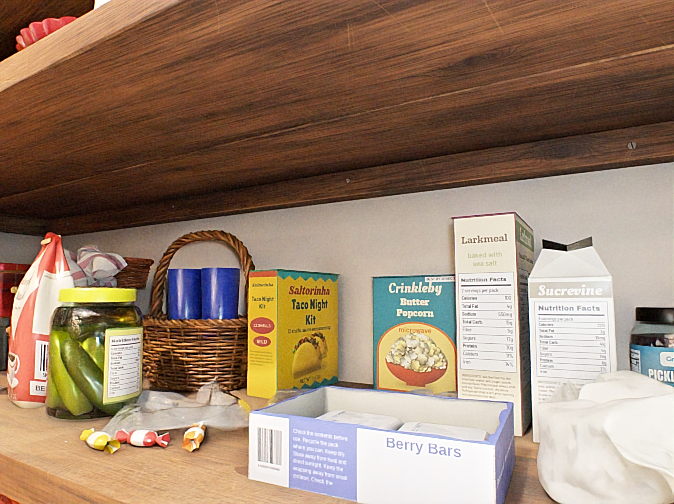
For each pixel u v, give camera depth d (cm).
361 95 46.4
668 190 54.6
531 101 47.6
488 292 46.6
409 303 60.0
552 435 29.1
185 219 95.0
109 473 34.6
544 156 58.7
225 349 72.1
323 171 74.5
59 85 43.5
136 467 36.0
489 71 41.2
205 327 63.6
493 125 54.4
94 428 46.6
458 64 40.0
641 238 55.7
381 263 73.4
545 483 29.0
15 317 57.6
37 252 119.9
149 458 38.1
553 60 39.2
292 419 32.8
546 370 42.1
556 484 28.1
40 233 117.3
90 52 37.7
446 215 68.6
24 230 113.9
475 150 63.8
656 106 48.4
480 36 35.6
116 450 39.9
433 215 69.6
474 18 33.3
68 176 76.7
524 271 49.7
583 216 59.2
